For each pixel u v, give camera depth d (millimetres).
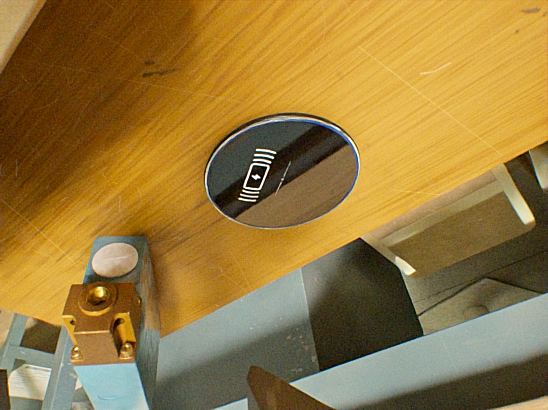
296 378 633
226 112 211
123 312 220
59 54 179
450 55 197
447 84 210
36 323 1221
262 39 182
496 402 317
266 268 336
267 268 336
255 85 200
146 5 166
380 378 386
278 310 723
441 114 225
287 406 55
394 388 373
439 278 1958
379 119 224
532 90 218
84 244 288
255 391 64
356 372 405
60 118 205
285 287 737
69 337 872
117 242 278
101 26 171
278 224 278
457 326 361
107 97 198
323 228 299
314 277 760
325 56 192
